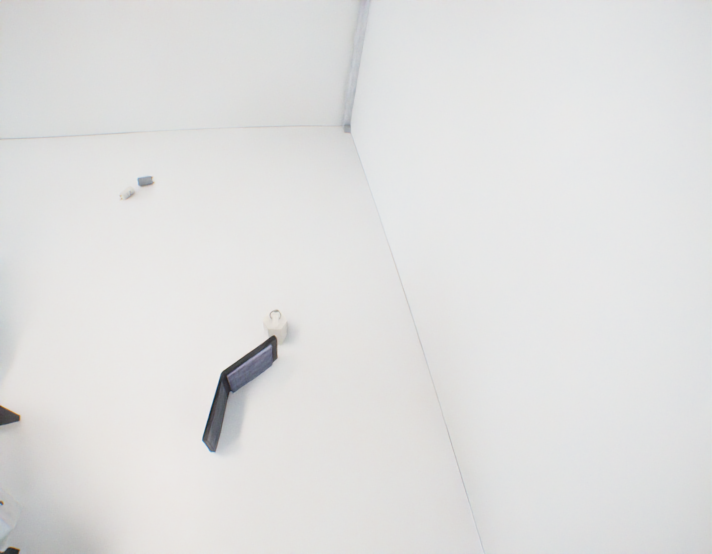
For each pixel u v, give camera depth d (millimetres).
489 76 456
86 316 698
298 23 890
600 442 333
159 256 798
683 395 259
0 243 772
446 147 584
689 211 247
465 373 580
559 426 385
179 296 747
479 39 466
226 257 815
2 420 557
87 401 608
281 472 583
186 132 1059
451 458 621
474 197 521
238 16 853
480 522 549
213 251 821
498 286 483
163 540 509
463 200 551
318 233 882
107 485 540
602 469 331
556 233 375
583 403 352
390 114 803
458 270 582
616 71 289
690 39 239
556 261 378
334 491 574
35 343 654
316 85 1032
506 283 466
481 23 457
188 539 514
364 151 1012
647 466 289
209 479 564
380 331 751
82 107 951
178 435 596
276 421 629
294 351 707
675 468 268
